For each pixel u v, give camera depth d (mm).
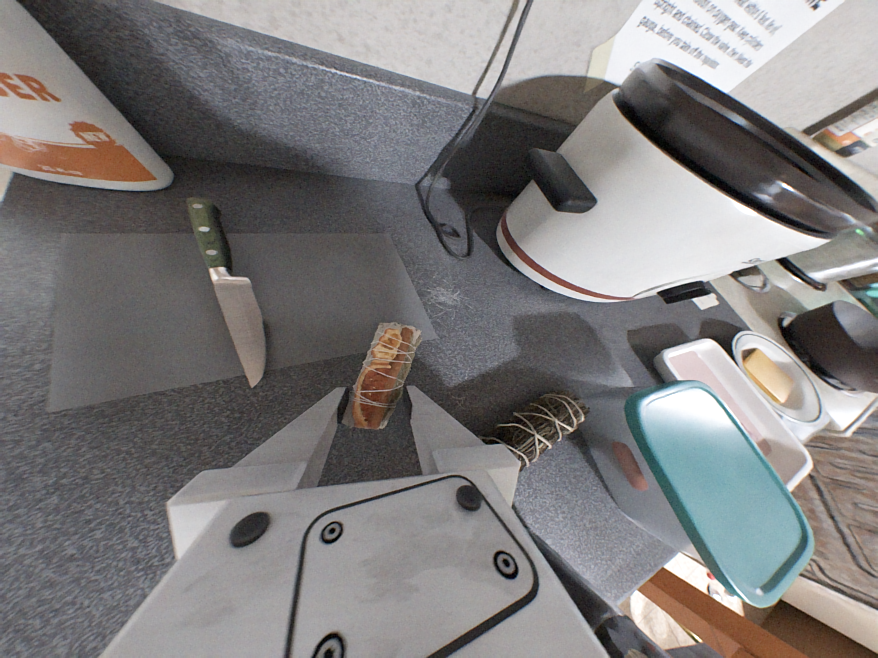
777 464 248
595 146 151
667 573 252
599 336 267
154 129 184
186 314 156
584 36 187
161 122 180
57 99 124
